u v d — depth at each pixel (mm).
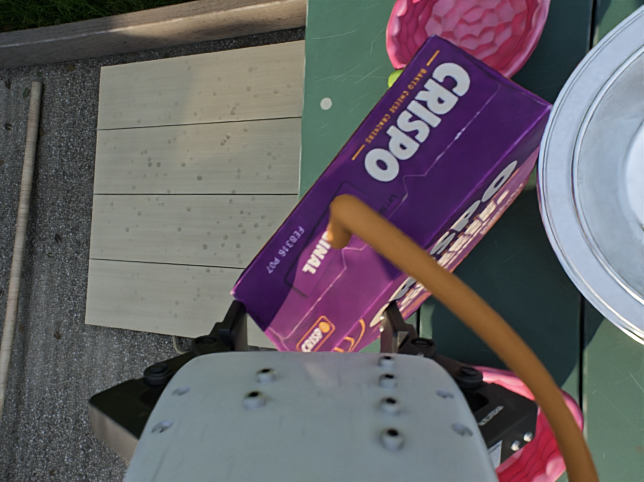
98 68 1336
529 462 347
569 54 380
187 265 1157
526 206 386
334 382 151
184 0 1227
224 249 1118
